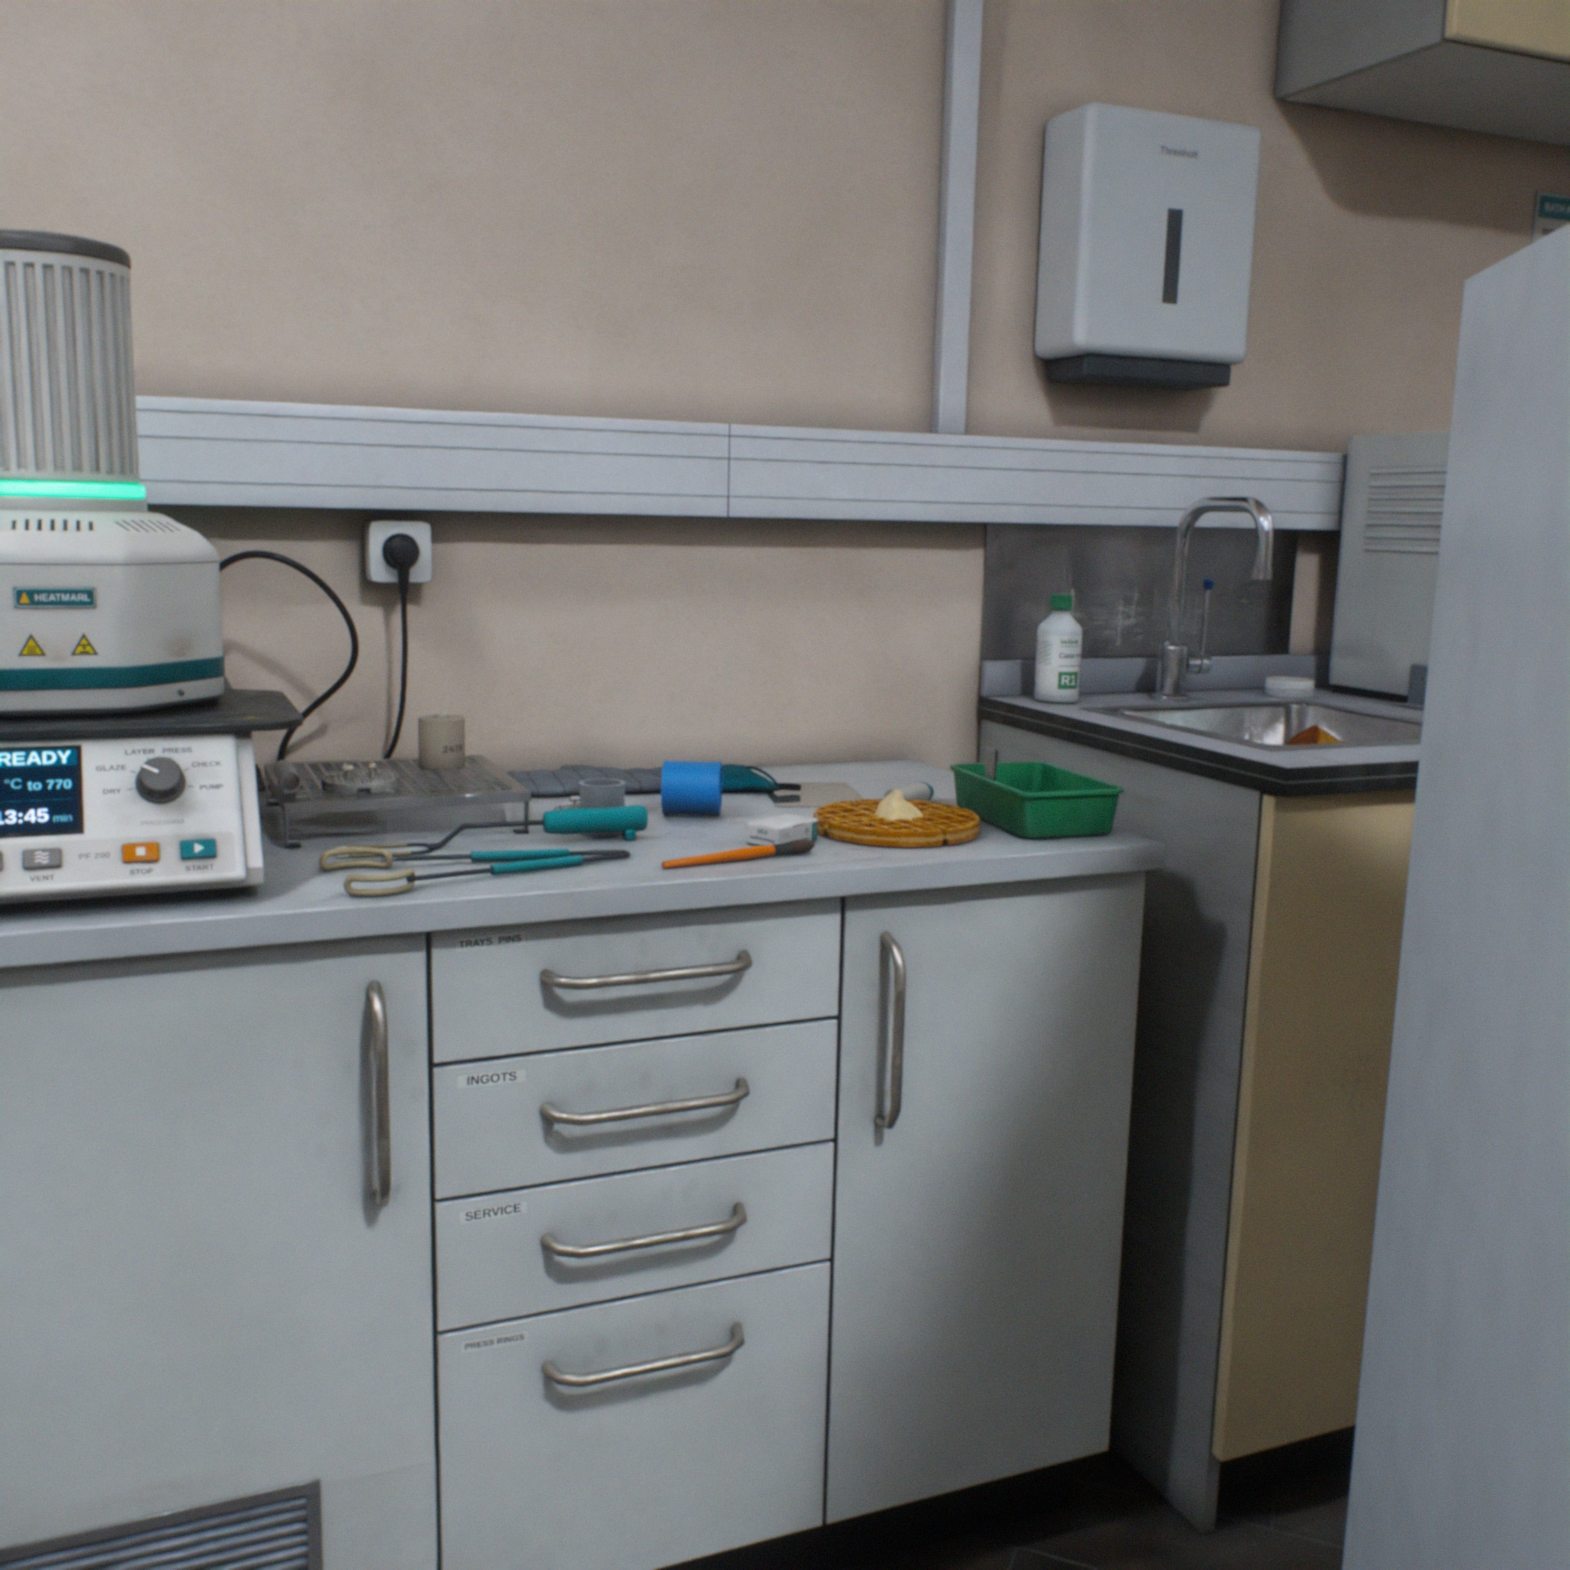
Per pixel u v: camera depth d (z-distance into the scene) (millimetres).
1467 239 2334
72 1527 1280
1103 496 2082
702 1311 1486
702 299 1877
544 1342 1424
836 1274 1540
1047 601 2141
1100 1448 1720
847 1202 1531
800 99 1884
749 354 1913
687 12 1812
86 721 1291
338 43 1669
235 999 1261
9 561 1254
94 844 1225
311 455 1672
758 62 1856
